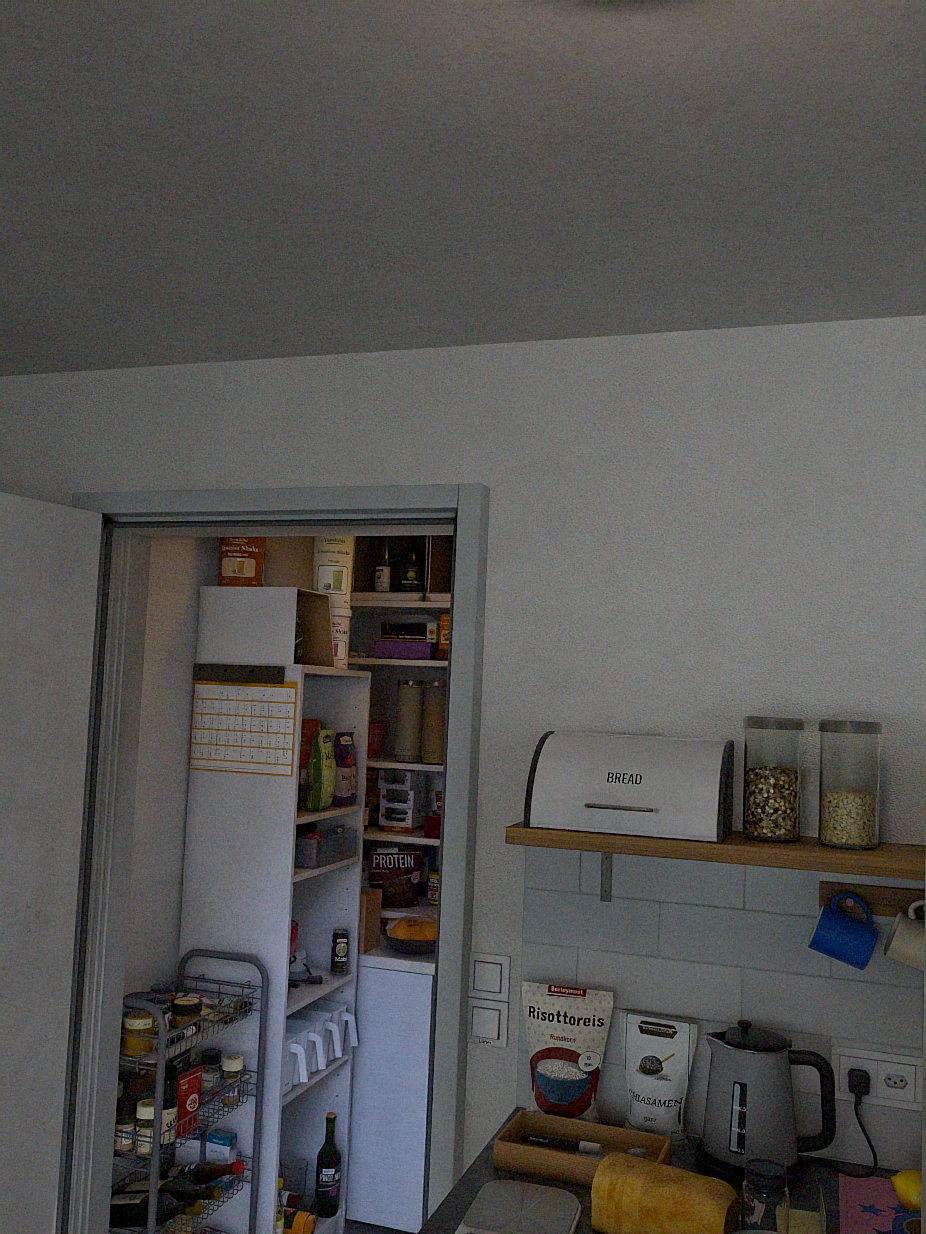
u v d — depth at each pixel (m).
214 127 1.394
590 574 2.108
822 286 1.836
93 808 2.421
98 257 1.842
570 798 1.878
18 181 1.570
